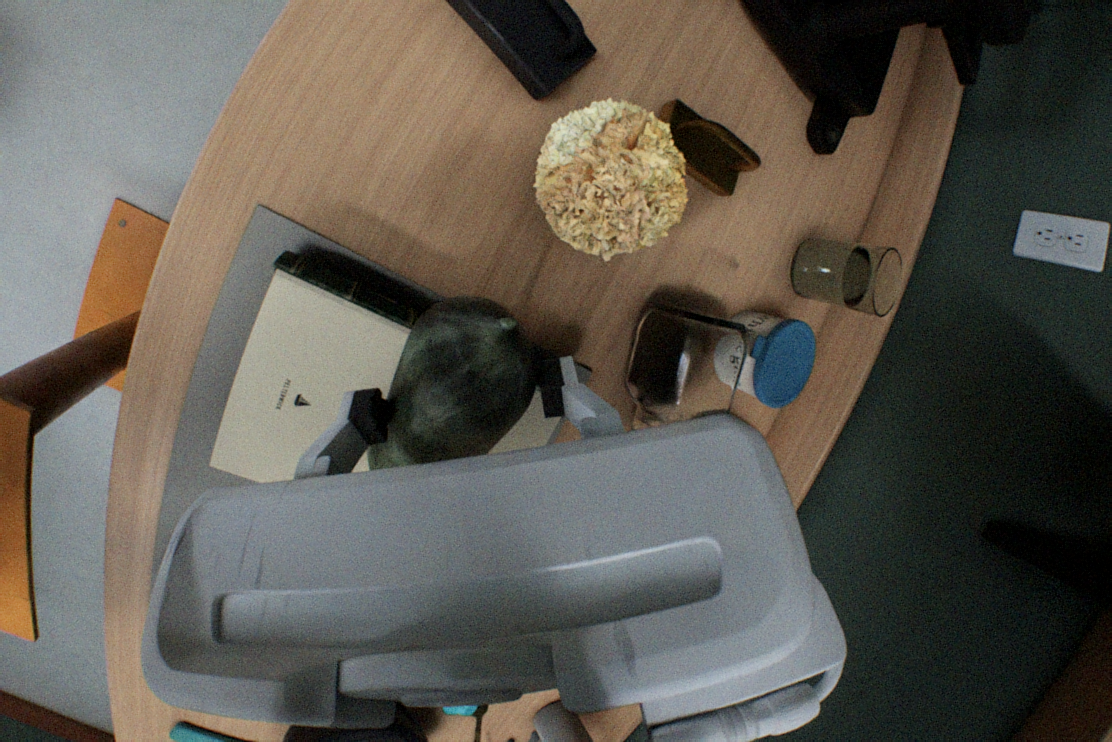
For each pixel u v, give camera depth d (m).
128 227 0.728
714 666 0.078
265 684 0.068
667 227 0.273
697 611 0.087
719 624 0.084
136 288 0.778
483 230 0.304
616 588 0.095
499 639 0.086
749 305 0.459
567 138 0.239
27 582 0.233
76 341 0.481
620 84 0.311
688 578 0.095
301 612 0.092
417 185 0.273
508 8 0.233
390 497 0.114
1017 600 0.264
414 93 0.250
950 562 0.336
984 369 0.371
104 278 0.728
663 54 0.318
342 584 0.096
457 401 0.132
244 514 0.110
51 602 0.790
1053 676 0.205
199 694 0.065
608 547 0.100
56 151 0.578
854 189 0.496
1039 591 0.250
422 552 0.102
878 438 0.456
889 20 0.244
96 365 0.500
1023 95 0.367
